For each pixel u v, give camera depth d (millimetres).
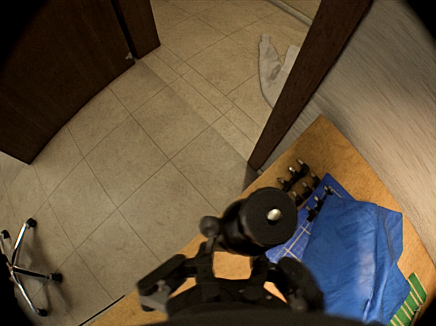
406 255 369
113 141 1203
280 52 1430
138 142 1207
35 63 716
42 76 814
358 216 386
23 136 944
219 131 1241
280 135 717
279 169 413
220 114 1269
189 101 1286
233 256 369
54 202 1085
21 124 878
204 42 1427
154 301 125
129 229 1078
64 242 1026
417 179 342
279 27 1516
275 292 352
